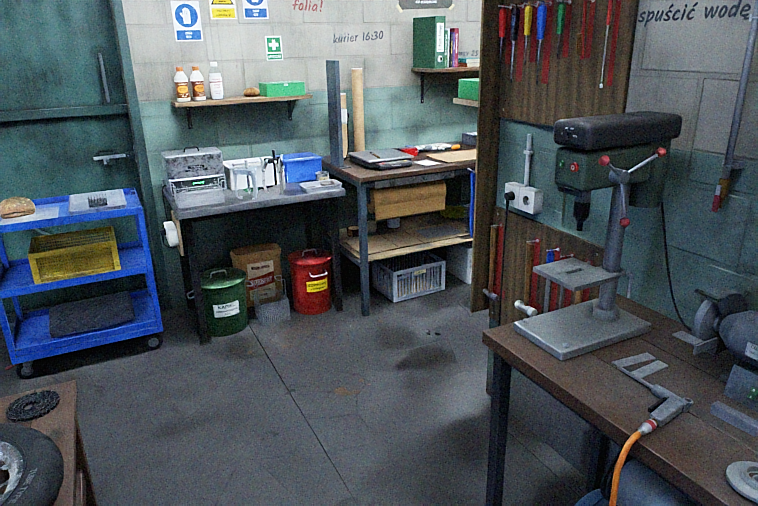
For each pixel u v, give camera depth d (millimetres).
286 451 2369
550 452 2331
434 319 3451
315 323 3433
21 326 3130
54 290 3580
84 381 2893
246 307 3389
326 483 2194
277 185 3388
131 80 3160
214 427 2526
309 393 2755
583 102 1860
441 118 4136
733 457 1149
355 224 4081
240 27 3336
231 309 3261
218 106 3414
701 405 1311
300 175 3456
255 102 3504
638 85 1686
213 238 3643
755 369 1312
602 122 1375
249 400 2711
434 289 3805
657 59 1614
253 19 3354
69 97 3309
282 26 3441
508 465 2265
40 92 3235
